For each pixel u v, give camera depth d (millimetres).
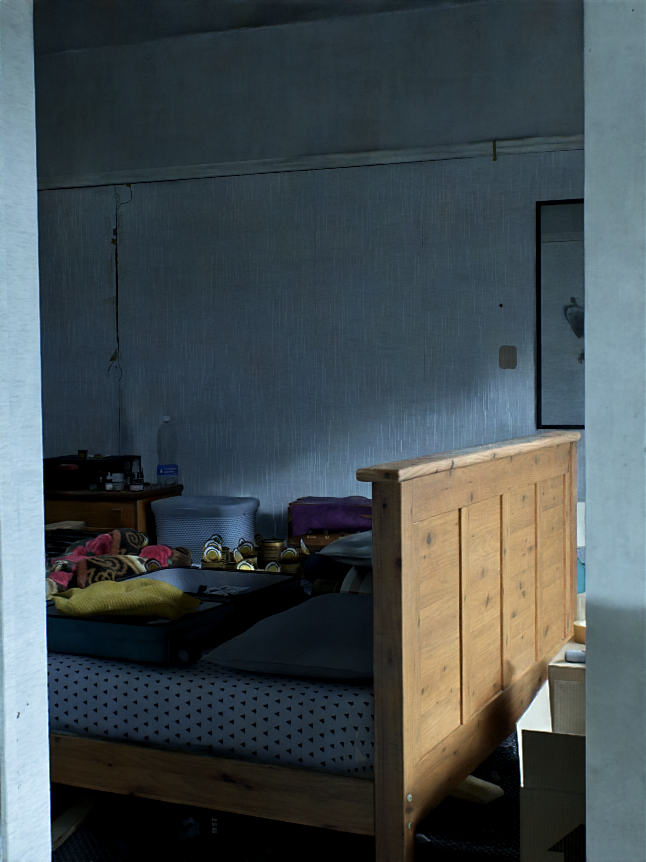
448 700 2857
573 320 5159
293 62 5569
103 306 5974
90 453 6035
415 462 2679
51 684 3003
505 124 5238
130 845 3038
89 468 5360
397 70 5397
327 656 2740
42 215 6075
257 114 5642
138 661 2977
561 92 5148
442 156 5331
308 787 2652
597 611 1382
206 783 2766
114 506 5208
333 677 2742
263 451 5704
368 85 5447
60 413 6087
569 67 5132
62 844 3050
